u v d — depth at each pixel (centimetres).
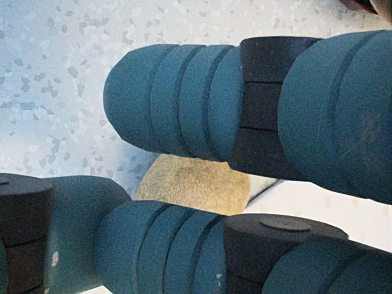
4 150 20.2
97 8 20.5
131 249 11.2
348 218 26.8
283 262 9.2
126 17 21.0
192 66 10.5
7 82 19.7
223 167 19.4
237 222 10.6
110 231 11.7
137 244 11.2
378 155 7.3
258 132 9.5
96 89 21.1
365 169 7.6
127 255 11.3
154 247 11.0
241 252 9.8
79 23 20.3
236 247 9.9
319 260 8.8
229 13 22.9
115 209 12.2
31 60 19.9
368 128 7.3
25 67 19.8
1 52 19.4
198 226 10.9
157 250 10.9
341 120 7.7
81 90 20.9
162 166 20.2
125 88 11.2
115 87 11.4
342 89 7.8
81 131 21.3
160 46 11.6
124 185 22.5
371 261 8.3
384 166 7.3
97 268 11.9
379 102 7.2
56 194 11.9
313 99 8.2
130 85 11.1
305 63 8.7
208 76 10.2
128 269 11.2
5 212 10.0
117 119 11.5
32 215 10.5
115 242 11.5
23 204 10.3
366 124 7.3
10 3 19.2
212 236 10.6
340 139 7.8
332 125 8.0
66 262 11.5
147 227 11.4
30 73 20.0
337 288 8.1
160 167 20.3
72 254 11.6
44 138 20.7
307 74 8.5
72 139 21.2
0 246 9.6
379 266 8.1
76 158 21.4
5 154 20.2
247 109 9.7
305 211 25.8
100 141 21.7
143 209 11.8
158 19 21.6
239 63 10.1
